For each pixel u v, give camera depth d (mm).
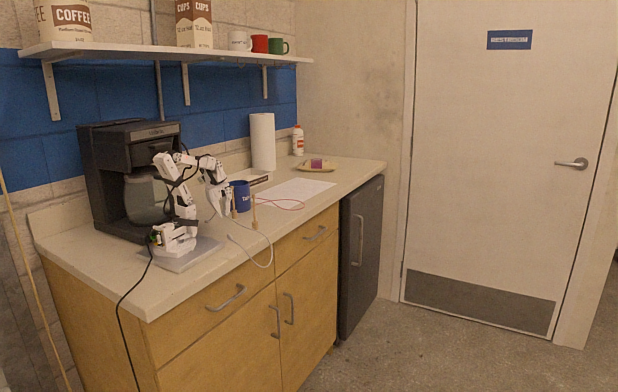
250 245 927
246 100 1735
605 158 1367
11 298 849
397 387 1489
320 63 1987
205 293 836
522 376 1488
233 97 1650
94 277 757
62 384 1069
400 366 1614
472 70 1576
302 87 2091
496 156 1621
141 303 666
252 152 1706
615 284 2161
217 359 904
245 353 1017
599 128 1356
